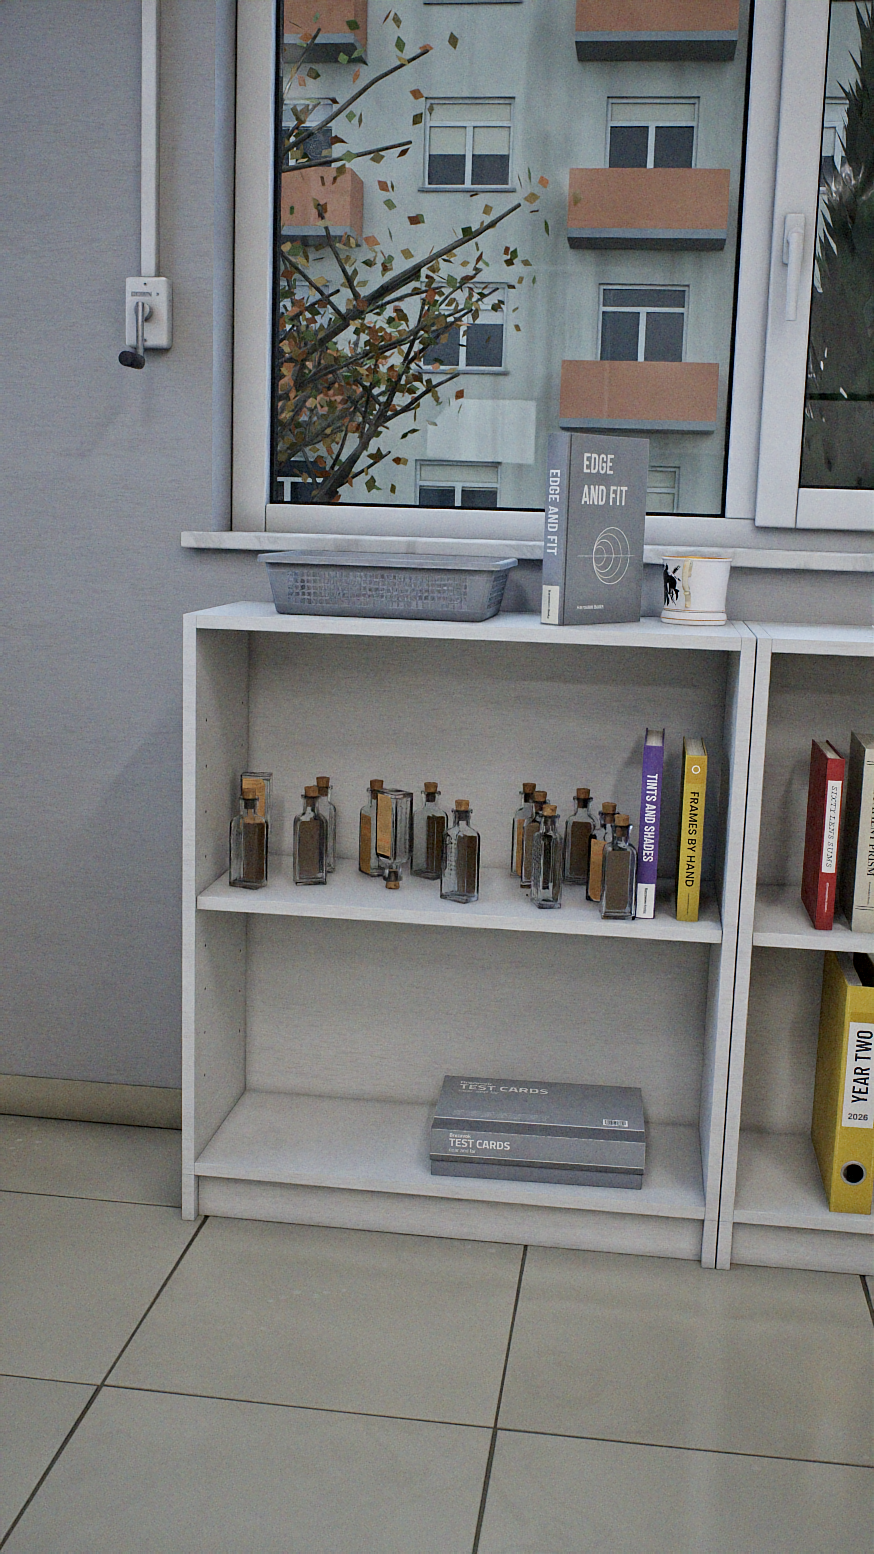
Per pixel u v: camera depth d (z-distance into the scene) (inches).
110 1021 98.02
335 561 80.37
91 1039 98.40
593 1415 68.63
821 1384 71.60
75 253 90.44
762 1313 77.86
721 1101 80.76
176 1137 97.18
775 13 87.02
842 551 91.30
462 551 89.03
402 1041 94.34
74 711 95.00
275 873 88.72
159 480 91.95
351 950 93.84
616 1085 92.96
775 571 87.99
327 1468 64.25
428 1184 83.73
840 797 78.95
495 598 83.93
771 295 88.71
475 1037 93.67
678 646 77.26
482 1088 90.28
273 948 94.50
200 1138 86.43
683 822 80.26
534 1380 71.26
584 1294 79.25
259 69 91.33
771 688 87.92
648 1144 89.77
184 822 82.27
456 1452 65.62
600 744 89.76
